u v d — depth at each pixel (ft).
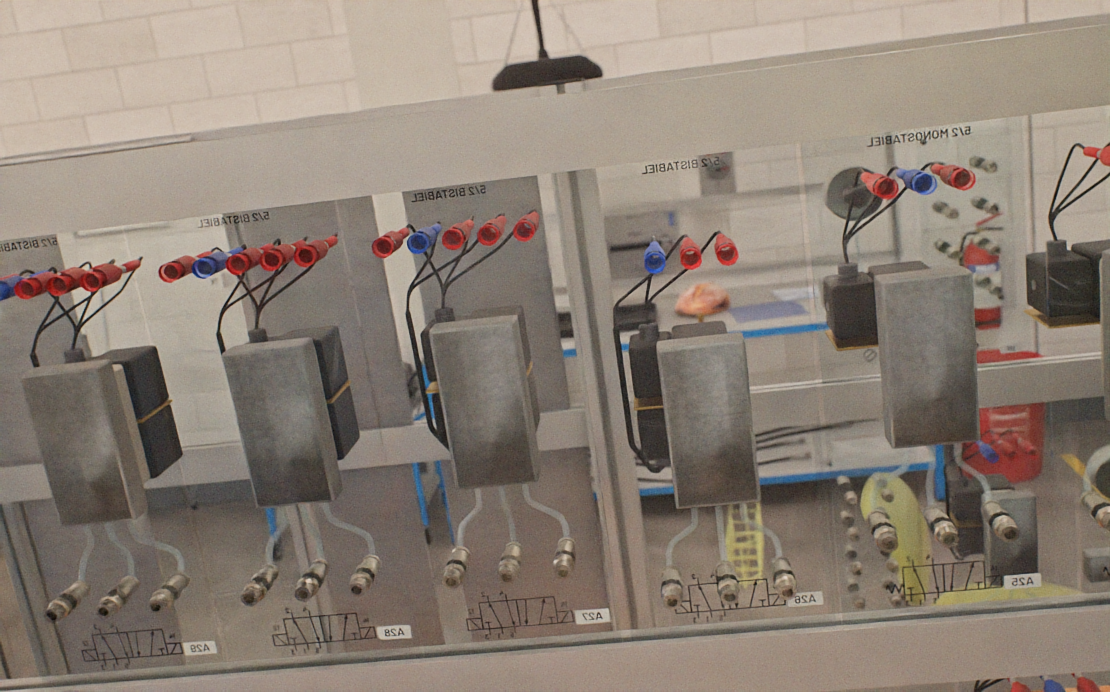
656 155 1.901
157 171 1.970
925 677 2.130
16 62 16.690
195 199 1.978
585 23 15.966
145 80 16.627
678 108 1.878
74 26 16.486
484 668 2.192
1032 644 2.096
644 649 2.156
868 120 1.861
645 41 15.975
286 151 1.944
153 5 16.324
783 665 2.144
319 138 1.934
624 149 1.902
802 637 2.125
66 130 16.915
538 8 10.700
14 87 16.794
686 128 1.886
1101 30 1.798
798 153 16.245
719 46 15.922
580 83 3.378
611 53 16.052
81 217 2.002
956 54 1.823
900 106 1.852
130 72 16.611
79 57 16.604
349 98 16.487
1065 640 2.089
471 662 2.190
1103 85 1.820
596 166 1.913
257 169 1.956
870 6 15.635
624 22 15.925
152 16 16.368
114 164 1.972
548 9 15.950
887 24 15.683
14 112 16.897
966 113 1.847
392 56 16.270
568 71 10.316
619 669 2.171
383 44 16.234
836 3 15.656
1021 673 2.113
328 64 16.376
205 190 1.973
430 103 3.457
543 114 1.896
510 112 1.899
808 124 1.870
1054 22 3.267
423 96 16.394
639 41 15.980
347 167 1.944
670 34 15.925
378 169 1.941
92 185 1.985
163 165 1.966
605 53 16.058
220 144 1.949
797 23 15.764
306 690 2.234
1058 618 2.078
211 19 16.320
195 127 16.764
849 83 1.847
